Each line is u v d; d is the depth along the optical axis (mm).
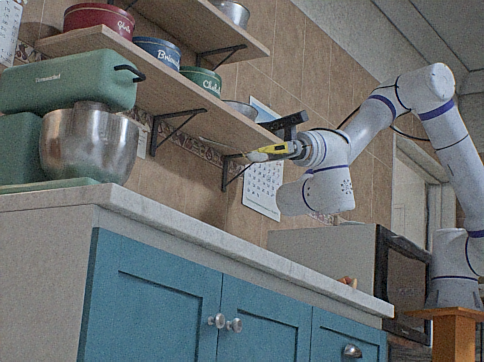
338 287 2466
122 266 1734
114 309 1716
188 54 3044
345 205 2468
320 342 2415
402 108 2878
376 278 2926
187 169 2981
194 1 2717
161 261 1840
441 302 2977
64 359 1645
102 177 1934
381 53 4493
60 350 1656
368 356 2668
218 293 2005
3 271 1799
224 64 3152
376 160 4321
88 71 1989
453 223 5215
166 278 1849
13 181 2031
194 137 3013
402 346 2926
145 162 2793
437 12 4713
